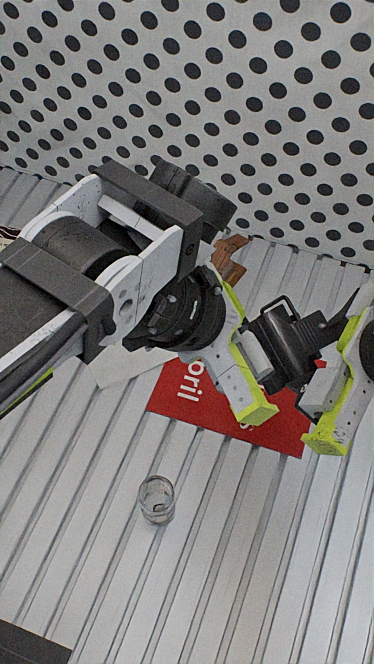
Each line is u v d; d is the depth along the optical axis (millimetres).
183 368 877
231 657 690
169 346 477
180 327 461
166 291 427
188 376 871
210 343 500
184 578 734
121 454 814
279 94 780
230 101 814
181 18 744
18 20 831
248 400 473
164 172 417
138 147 939
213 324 487
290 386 583
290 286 953
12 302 347
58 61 862
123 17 771
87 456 813
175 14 743
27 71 896
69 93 901
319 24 691
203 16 732
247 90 792
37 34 838
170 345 477
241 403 476
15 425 837
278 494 785
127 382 870
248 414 470
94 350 375
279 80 764
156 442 823
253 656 691
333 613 713
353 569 749
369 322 518
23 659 636
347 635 701
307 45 715
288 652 692
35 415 844
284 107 792
